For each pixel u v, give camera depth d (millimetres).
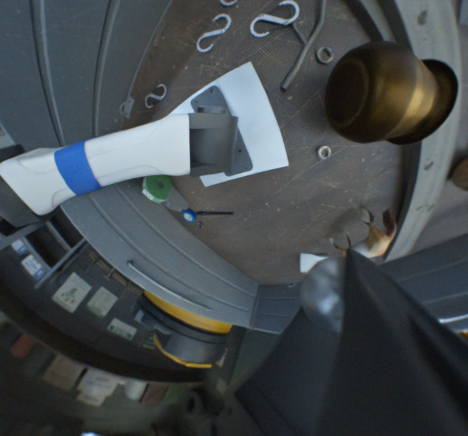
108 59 97
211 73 157
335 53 62
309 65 94
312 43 66
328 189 212
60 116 103
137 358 665
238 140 216
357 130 73
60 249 723
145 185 303
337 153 162
